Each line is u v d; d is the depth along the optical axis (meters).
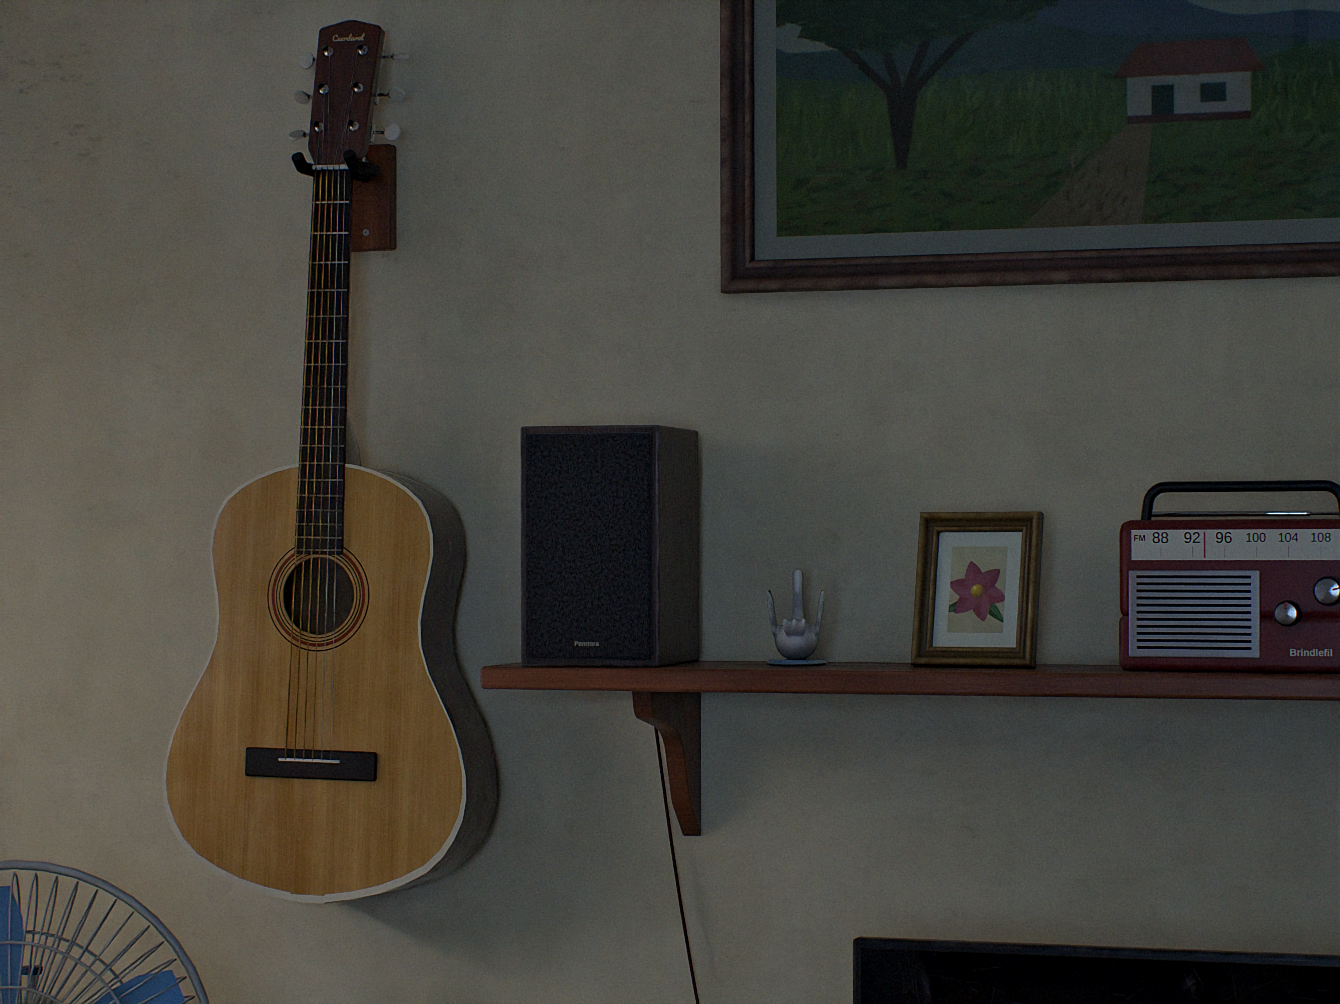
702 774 3.325
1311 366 3.125
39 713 3.585
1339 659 2.939
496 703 3.403
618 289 3.364
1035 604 3.085
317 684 3.324
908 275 3.239
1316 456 3.122
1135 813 3.175
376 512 3.316
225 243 3.517
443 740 3.275
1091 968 2.905
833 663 3.218
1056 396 3.208
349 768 3.298
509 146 3.408
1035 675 2.983
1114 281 3.173
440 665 3.324
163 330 3.541
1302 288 3.129
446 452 3.426
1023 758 3.214
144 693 3.541
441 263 3.432
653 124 3.354
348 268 3.341
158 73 3.548
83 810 3.564
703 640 3.327
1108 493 3.189
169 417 3.536
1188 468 3.163
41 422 3.590
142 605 3.544
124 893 3.185
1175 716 3.164
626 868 3.351
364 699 3.306
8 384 3.604
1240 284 3.149
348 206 3.343
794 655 3.159
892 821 3.257
